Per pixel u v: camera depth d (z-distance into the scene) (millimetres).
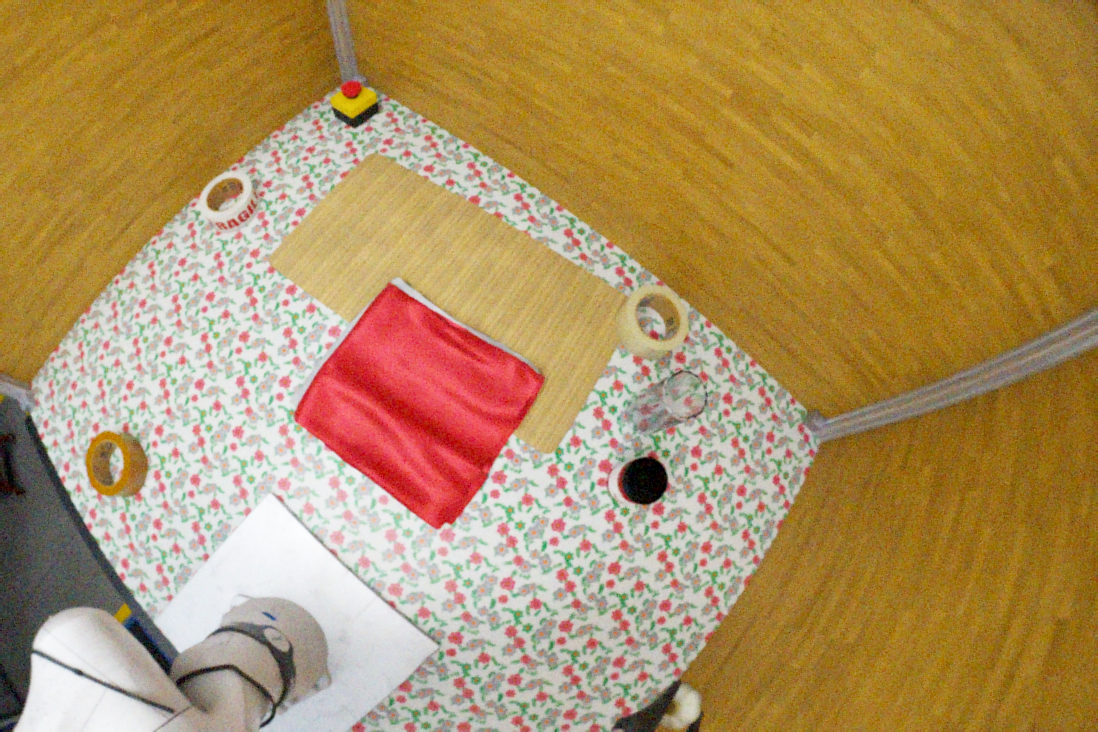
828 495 532
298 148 818
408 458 603
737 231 539
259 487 599
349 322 690
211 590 524
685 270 676
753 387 680
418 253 736
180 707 216
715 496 616
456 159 814
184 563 546
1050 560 116
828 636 334
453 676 515
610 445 642
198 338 674
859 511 440
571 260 747
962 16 146
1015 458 218
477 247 743
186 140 667
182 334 675
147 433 613
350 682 493
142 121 562
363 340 657
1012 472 215
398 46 716
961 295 308
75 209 545
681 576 572
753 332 652
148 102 547
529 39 532
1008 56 129
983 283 274
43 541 1101
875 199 344
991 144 193
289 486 603
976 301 292
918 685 175
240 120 741
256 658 360
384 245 739
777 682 346
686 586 566
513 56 577
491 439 633
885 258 377
